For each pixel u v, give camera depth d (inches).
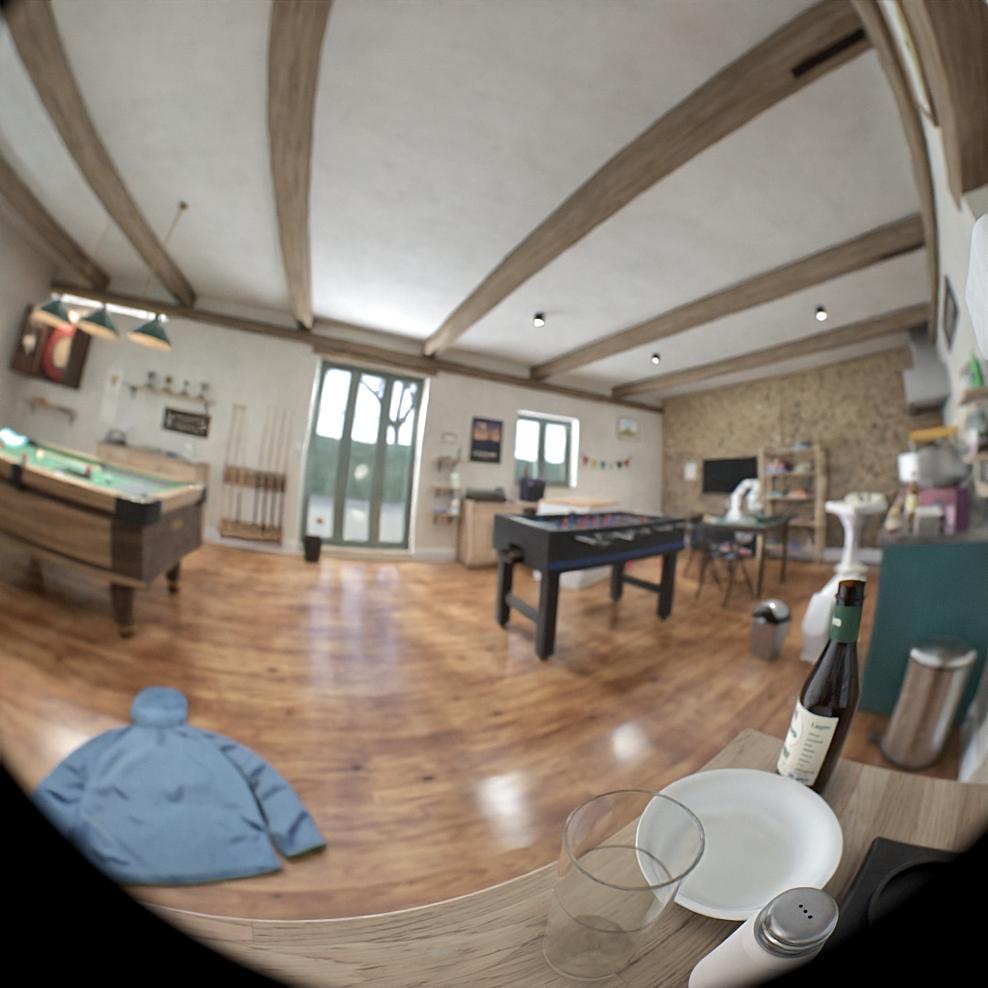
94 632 27.93
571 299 123.96
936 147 22.79
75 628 24.82
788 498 165.23
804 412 166.97
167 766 14.00
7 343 49.80
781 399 181.48
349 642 68.23
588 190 66.82
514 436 196.36
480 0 32.22
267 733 30.21
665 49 37.12
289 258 88.63
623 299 120.36
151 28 20.11
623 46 38.08
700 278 100.85
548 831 22.43
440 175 69.29
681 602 110.00
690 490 227.98
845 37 20.87
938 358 82.82
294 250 84.80
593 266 102.12
